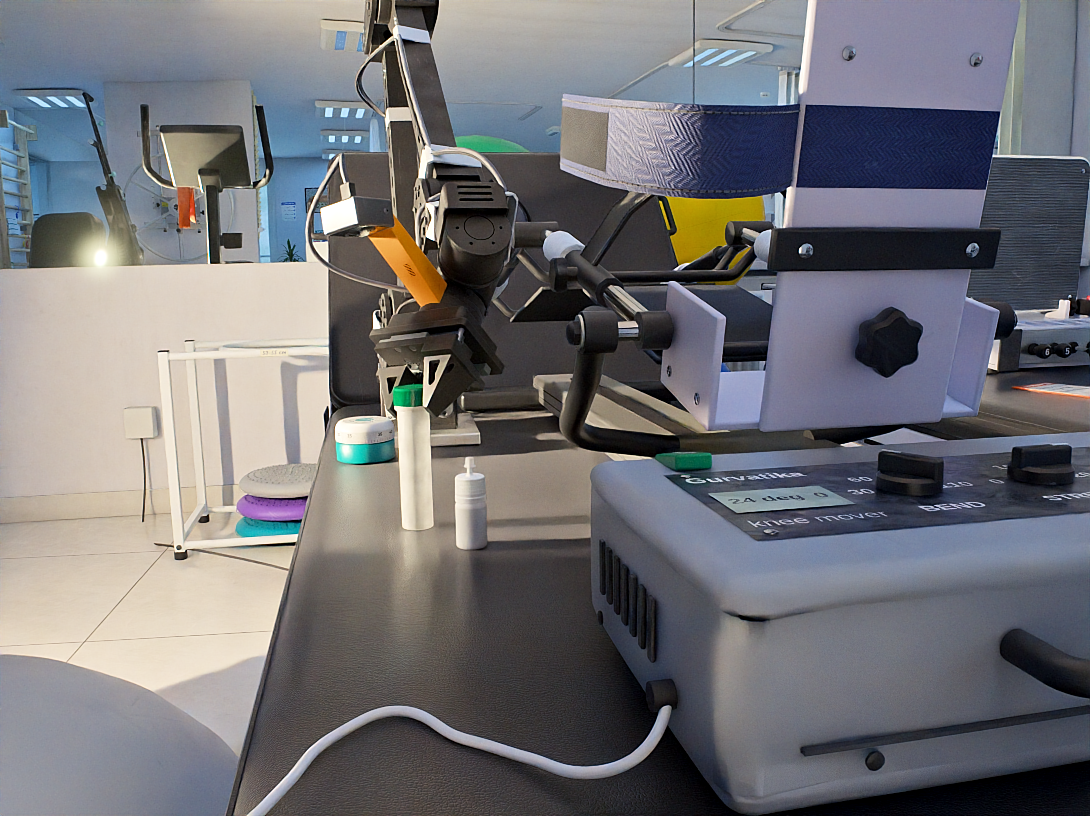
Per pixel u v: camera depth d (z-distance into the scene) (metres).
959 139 0.501
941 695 0.337
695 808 0.355
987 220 1.810
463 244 0.733
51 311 2.582
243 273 2.675
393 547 0.702
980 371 0.574
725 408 0.573
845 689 0.329
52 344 2.596
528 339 1.612
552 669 0.483
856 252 0.508
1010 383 1.590
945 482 0.447
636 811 0.354
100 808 0.475
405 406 0.729
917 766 0.342
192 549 2.286
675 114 0.427
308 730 0.423
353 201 0.687
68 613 1.920
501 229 0.750
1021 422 1.266
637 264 1.753
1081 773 0.372
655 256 1.774
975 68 0.488
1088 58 3.056
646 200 0.725
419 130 0.861
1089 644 0.346
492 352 0.756
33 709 0.515
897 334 0.509
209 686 1.574
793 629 0.320
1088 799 0.353
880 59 0.476
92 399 2.642
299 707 0.446
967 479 0.453
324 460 1.065
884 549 0.346
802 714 0.326
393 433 1.027
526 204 1.811
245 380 2.724
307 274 2.713
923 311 0.539
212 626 1.845
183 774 0.538
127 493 2.694
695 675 0.346
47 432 2.630
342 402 1.494
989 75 0.491
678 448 0.711
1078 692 0.304
